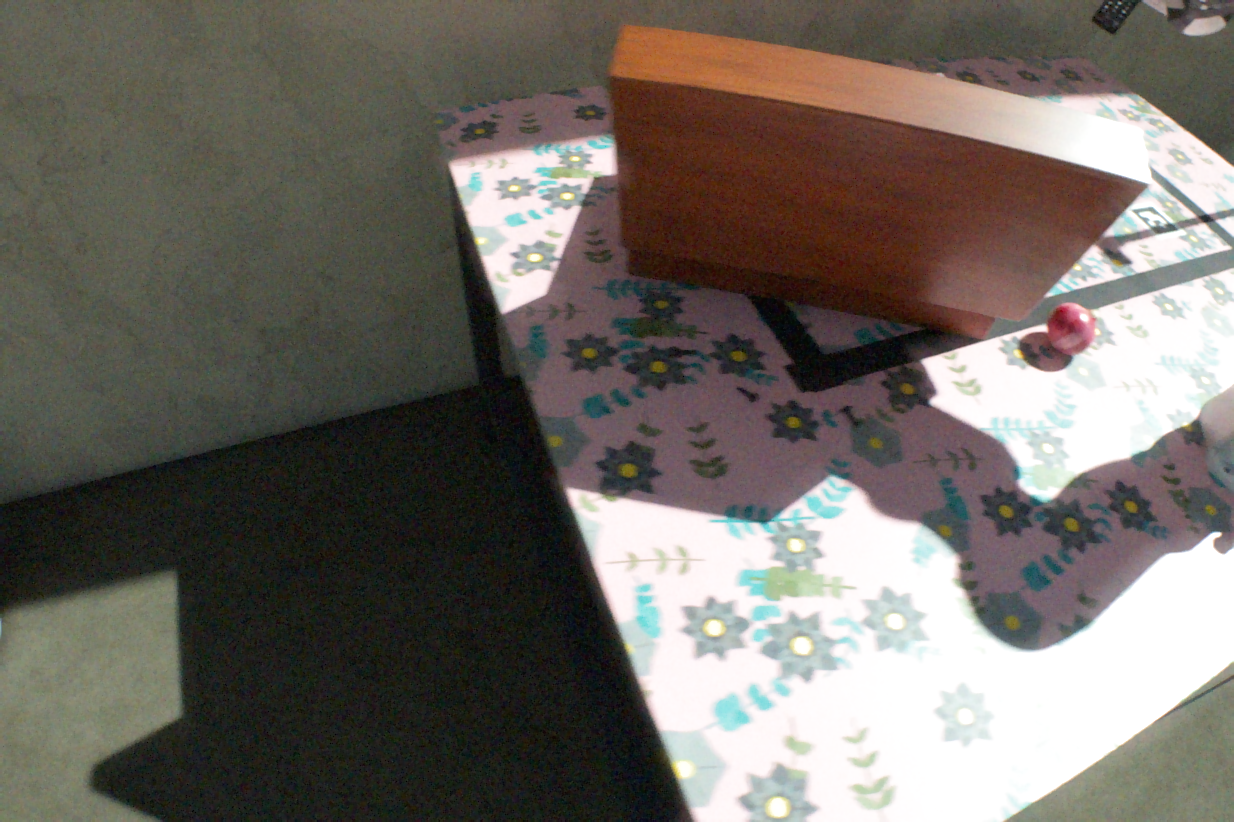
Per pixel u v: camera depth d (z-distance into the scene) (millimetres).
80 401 1278
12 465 1320
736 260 675
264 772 1096
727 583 564
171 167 1027
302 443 1538
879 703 501
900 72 479
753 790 462
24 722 1095
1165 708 487
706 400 682
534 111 1019
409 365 1536
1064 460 647
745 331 742
